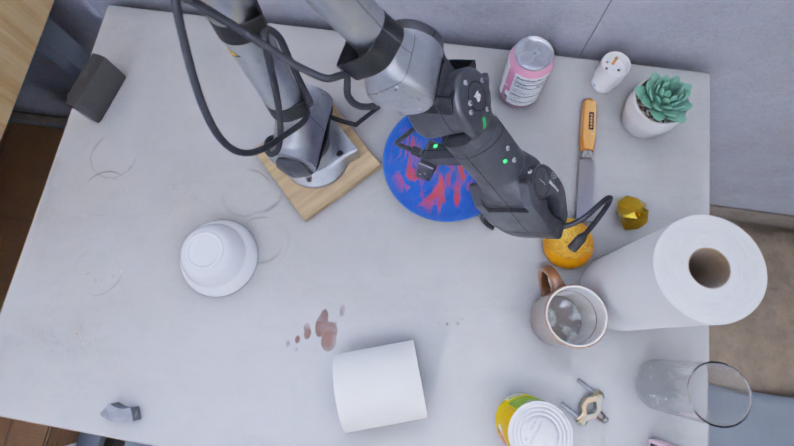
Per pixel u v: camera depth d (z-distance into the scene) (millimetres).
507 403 653
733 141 1030
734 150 1066
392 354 627
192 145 807
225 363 716
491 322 714
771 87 834
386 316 723
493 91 806
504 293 723
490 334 709
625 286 564
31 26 805
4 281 1138
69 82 1286
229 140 806
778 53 751
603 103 792
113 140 816
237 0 407
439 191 761
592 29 766
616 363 692
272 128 808
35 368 727
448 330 713
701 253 519
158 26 868
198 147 805
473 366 699
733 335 1393
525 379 692
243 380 709
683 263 495
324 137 712
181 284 749
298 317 728
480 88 501
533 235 640
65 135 822
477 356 703
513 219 616
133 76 845
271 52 419
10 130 1237
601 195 754
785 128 950
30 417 710
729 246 497
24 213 1179
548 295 640
